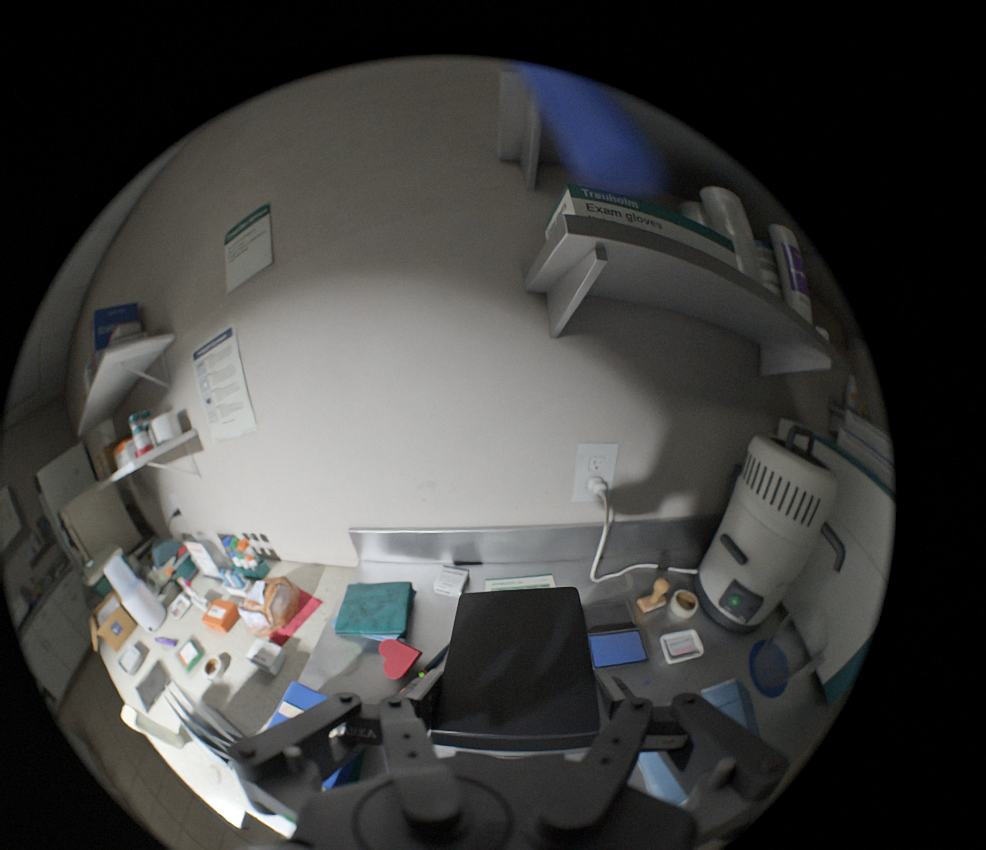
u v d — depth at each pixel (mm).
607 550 529
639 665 302
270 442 518
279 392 452
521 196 215
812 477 112
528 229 252
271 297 344
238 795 140
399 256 303
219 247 256
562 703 81
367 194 229
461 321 357
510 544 553
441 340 377
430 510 554
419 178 209
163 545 636
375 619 437
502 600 140
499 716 83
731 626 268
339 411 463
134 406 504
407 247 293
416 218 261
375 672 379
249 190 174
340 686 353
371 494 553
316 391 446
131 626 389
